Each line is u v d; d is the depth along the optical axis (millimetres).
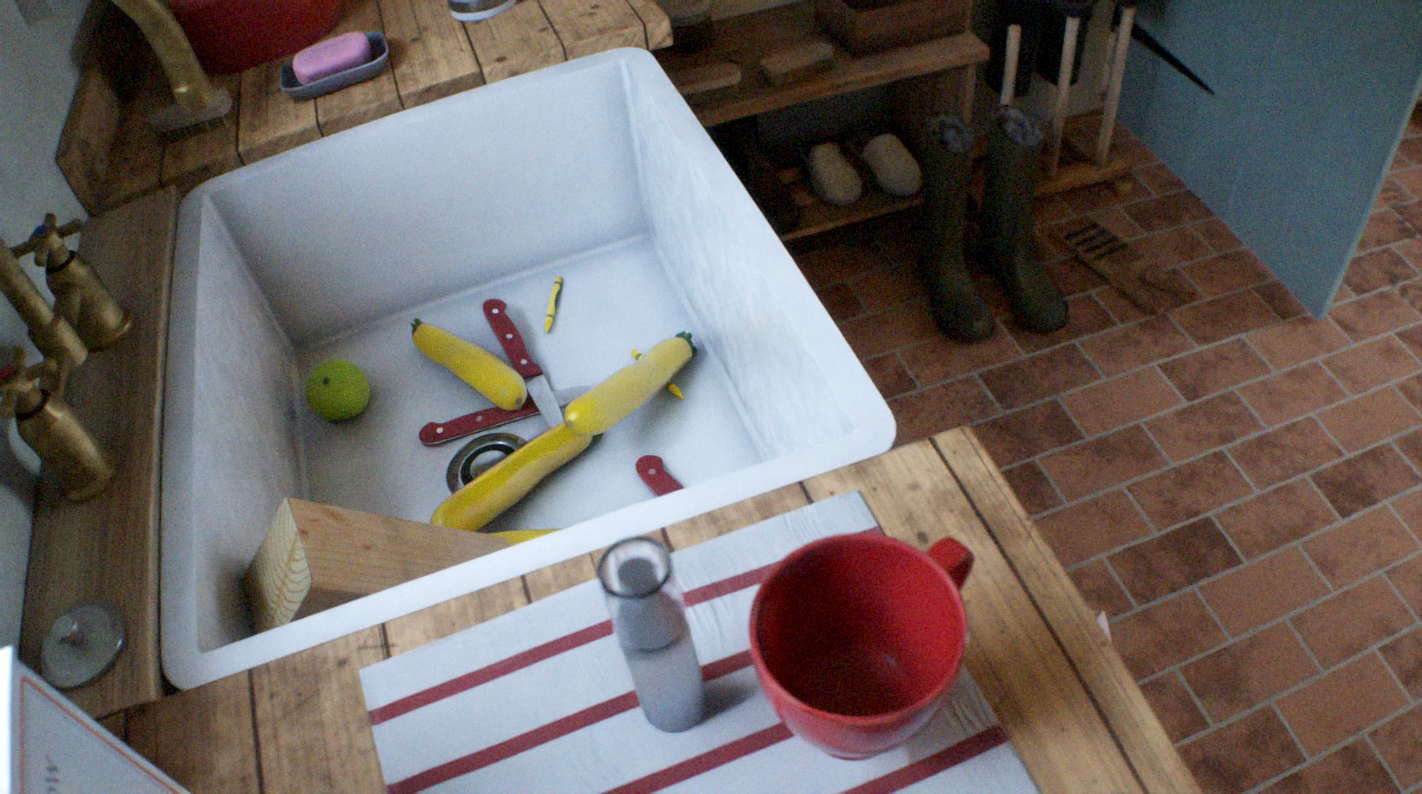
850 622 519
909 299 2004
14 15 826
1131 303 1943
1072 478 1708
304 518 690
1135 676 1482
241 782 538
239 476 798
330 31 1085
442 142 976
